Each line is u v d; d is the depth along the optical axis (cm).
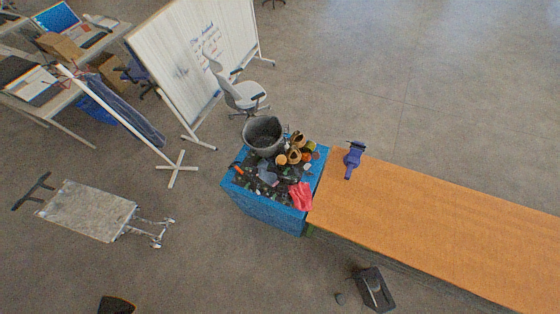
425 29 435.5
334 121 325.7
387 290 182.8
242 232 248.3
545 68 364.1
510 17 443.1
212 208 264.3
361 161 183.3
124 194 278.6
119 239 250.1
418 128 312.8
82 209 176.1
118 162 303.8
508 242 147.4
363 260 228.7
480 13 455.4
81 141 325.7
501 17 444.6
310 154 178.1
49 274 234.7
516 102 329.8
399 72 374.7
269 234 245.9
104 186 285.6
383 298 179.6
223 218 257.4
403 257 145.1
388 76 370.8
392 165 180.2
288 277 223.5
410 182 171.9
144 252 241.8
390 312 205.6
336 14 478.5
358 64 390.0
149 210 266.3
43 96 259.2
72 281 230.3
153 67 204.1
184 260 235.8
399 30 437.7
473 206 160.5
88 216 172.9
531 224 152.7
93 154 312.5
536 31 415.8
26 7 548.1
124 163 302.6
